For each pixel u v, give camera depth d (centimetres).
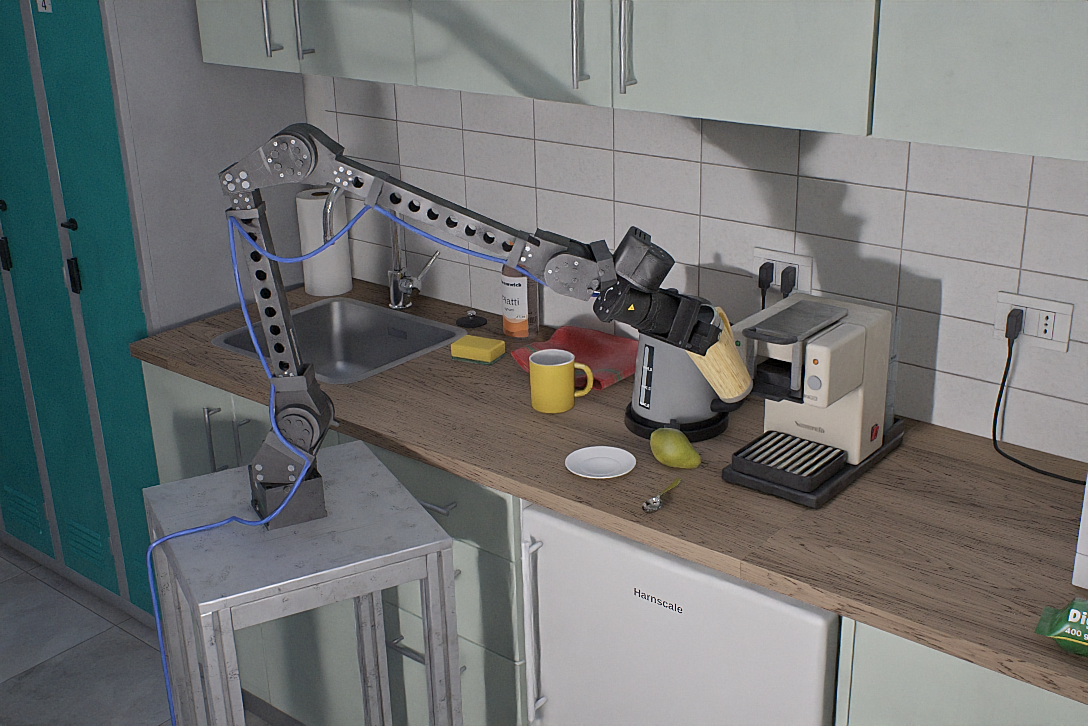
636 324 172.7
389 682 246.5
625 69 194.1
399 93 278.3
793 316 190.6
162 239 276.3
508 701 224.2
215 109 279.7
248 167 166.7
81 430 315.2
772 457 195.7
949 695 164.3
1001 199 199.0
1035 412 205.8
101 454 312.2
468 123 267.6
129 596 325.5
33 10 272.0
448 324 273.3
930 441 212.1
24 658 318.3
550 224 261.2
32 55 277.7
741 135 225.8
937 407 216.9
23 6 274.1
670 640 192.3
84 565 337.0
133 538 314.5
